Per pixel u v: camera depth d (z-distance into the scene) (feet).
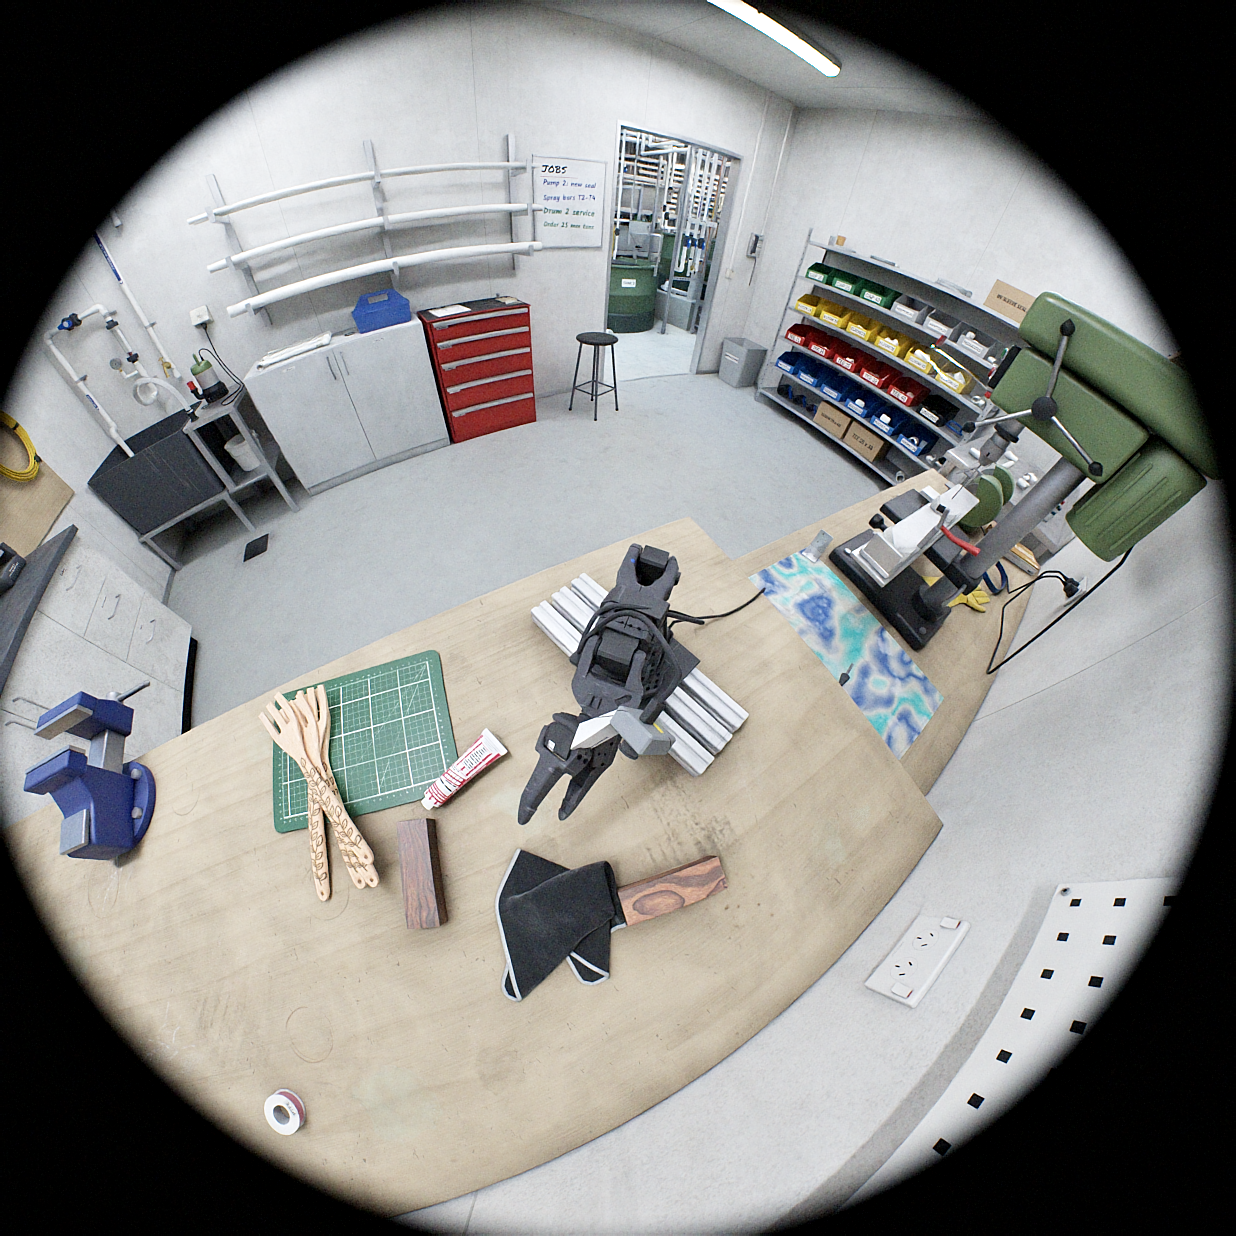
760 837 1.346
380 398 6.116
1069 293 3.006
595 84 3.534
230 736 1.375
